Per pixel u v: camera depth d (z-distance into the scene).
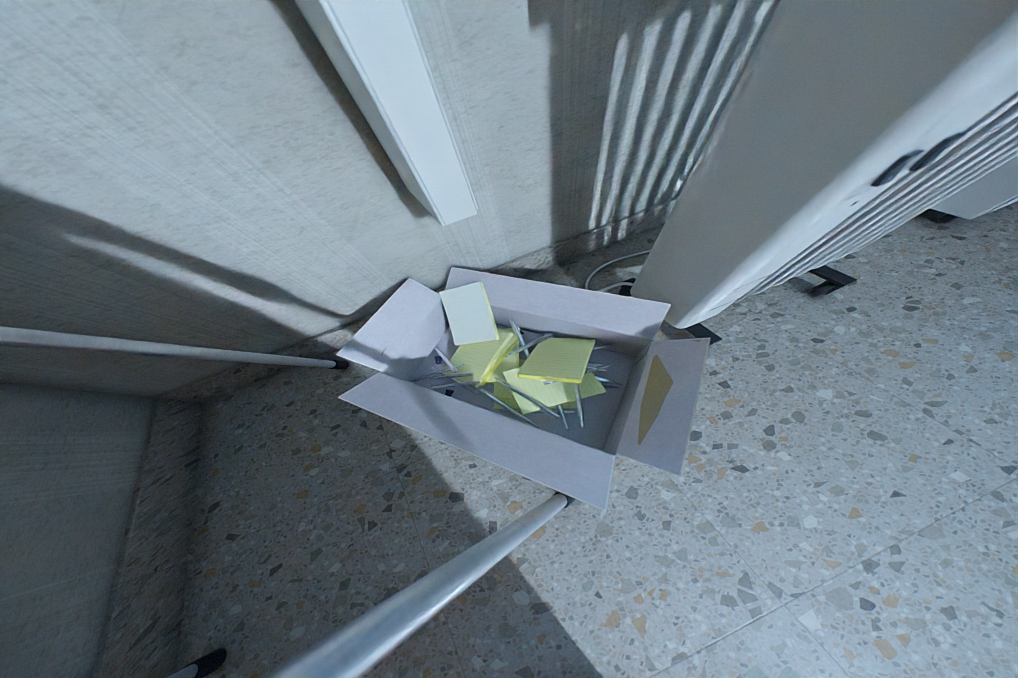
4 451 0.374
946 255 0.545
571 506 0.410
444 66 0.293
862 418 0.415
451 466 0.469
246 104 0.261
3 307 0.327
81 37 0.201
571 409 0.488
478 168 0.407
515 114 0.362
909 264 0.547
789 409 0.437
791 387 0.454
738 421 0.439
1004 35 0.122
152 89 0.233
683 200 0.301
